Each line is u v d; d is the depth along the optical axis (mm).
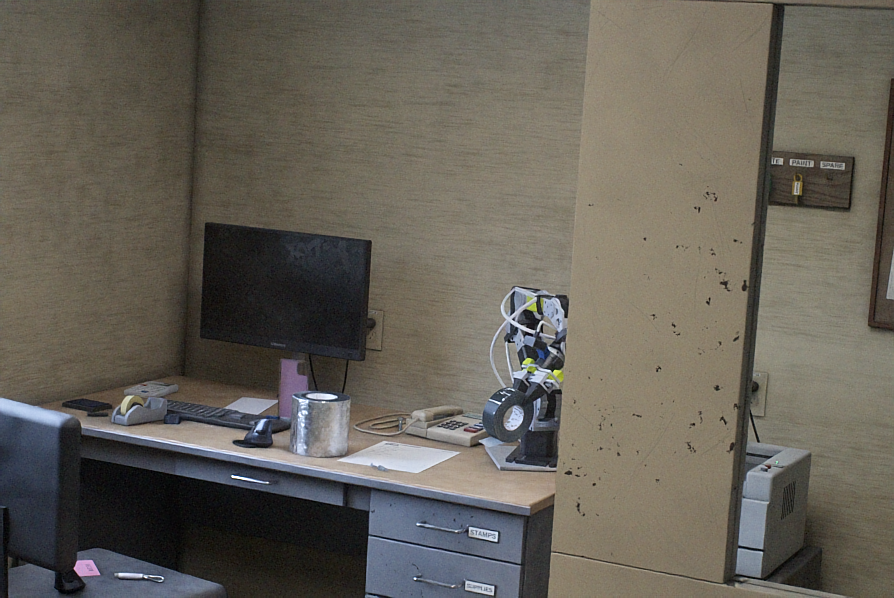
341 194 5075
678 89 1781
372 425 4735
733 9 1748
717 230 1777
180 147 5225
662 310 1811
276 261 4915
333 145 5072
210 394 5029
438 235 4947
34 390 4747
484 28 4825
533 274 4828
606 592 1869
